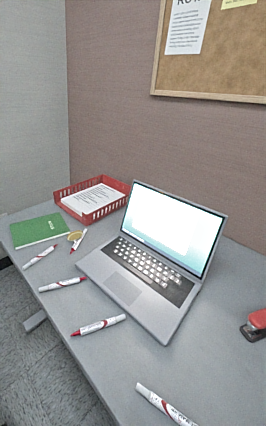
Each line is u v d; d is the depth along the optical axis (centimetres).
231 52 69.1
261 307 58.6
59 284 61.2
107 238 82.0
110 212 96.8
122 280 62.9
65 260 71.1
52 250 75.1
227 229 85.5
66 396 93.2
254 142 71.5
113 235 83.8
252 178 74.5
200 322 54.2
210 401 40.7
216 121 78.7
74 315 54.6
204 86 77.6
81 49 123.3
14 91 120.7
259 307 58.6
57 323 52.6
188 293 59.9
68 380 98.2
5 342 111.3
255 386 43.0
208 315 56.0
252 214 77.3
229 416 38.9
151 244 73.6
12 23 109.6
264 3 60.5
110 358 46.4
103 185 119.3
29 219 89.2
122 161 120.5
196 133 85.4
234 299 60.5
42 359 105.2
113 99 114.2
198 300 59.8
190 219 65.4
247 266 71.9
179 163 94.2
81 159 150.7
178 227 67.7
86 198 105.3
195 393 41.6
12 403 90.5
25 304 130.5
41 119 137.2
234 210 81.7
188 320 54.6
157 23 86.3
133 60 99.0
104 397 40.6
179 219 67.6
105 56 111.0
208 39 73.0
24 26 113.8
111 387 42.0
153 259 70.8
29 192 148.5
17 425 84.8
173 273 65.9
